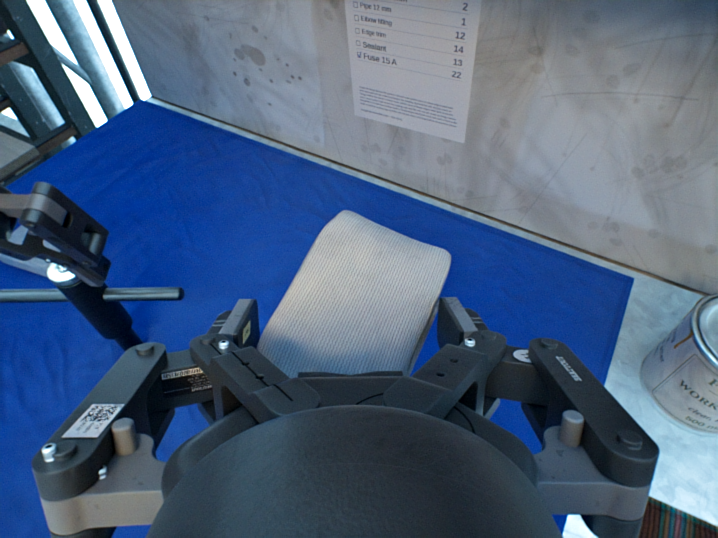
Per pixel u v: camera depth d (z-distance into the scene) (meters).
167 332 0.493
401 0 0.451
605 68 0.402
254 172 0.652
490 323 0.490
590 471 0.105
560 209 0.528
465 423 0.111
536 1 0.393
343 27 0.505
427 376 0.120
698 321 0.376
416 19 0.457
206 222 0.593
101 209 0.613
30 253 0.278
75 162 0.677
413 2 0.447
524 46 0.424
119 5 0.666
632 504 0.102
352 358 0.174
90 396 0.120
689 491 0.386
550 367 0.135
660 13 0.356
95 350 0.482
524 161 0.508
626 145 0.440
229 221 0.594
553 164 0.492
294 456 0.063
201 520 0.058
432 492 0.057
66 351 0.482
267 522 0.053
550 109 0.452
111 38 0.852
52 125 1.380
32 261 0.528
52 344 0.488
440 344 0.195
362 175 0.644
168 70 0.714
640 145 0.433
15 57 0.815
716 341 0.368
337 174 0.645
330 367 0.174
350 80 0.551
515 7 0.405
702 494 0.384
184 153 0.683
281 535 0.051
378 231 0.210
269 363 0.127
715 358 0.358
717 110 0.382
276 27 0.551
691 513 0.376
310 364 0.175
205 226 0.589
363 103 0.565
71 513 0.098
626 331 0.481
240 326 0.164
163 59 0.701
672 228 0.475
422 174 0.597
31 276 0.546
